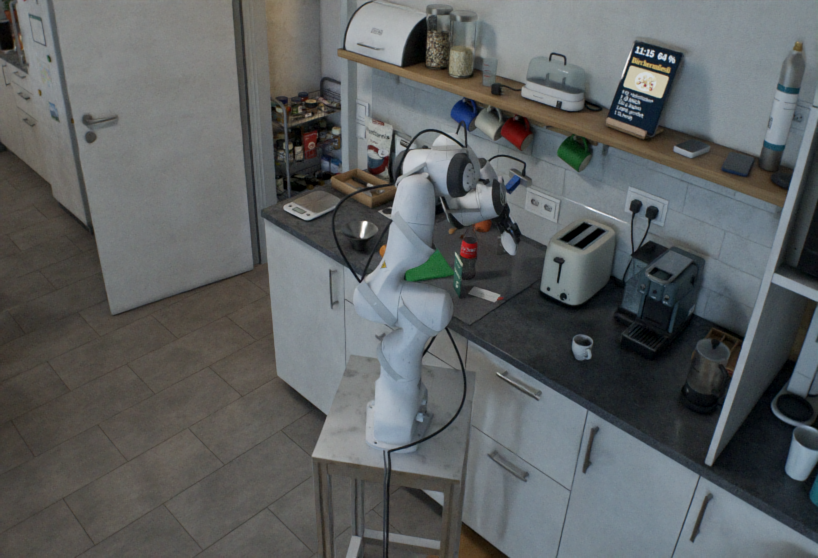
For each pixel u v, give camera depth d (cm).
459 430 189.6
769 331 168.7
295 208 284.3
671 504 187.3
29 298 391.2
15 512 265.9
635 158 229.2
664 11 206.3
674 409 192.5
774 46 187.1
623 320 224.7
